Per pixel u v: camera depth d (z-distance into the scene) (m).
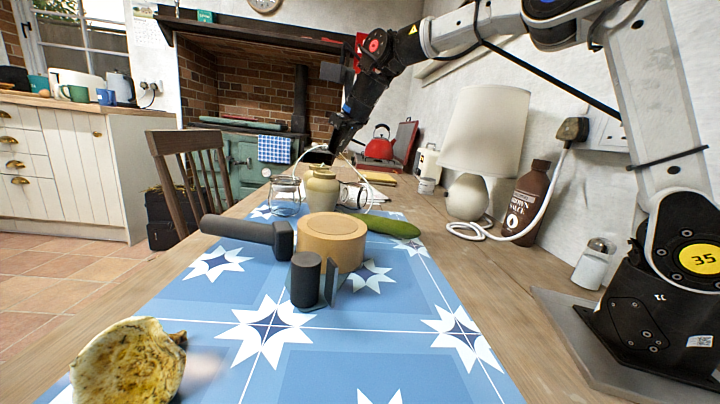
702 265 0.186
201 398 0.160
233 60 2.282
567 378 0.213
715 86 0.294
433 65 1.227
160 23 1.570
